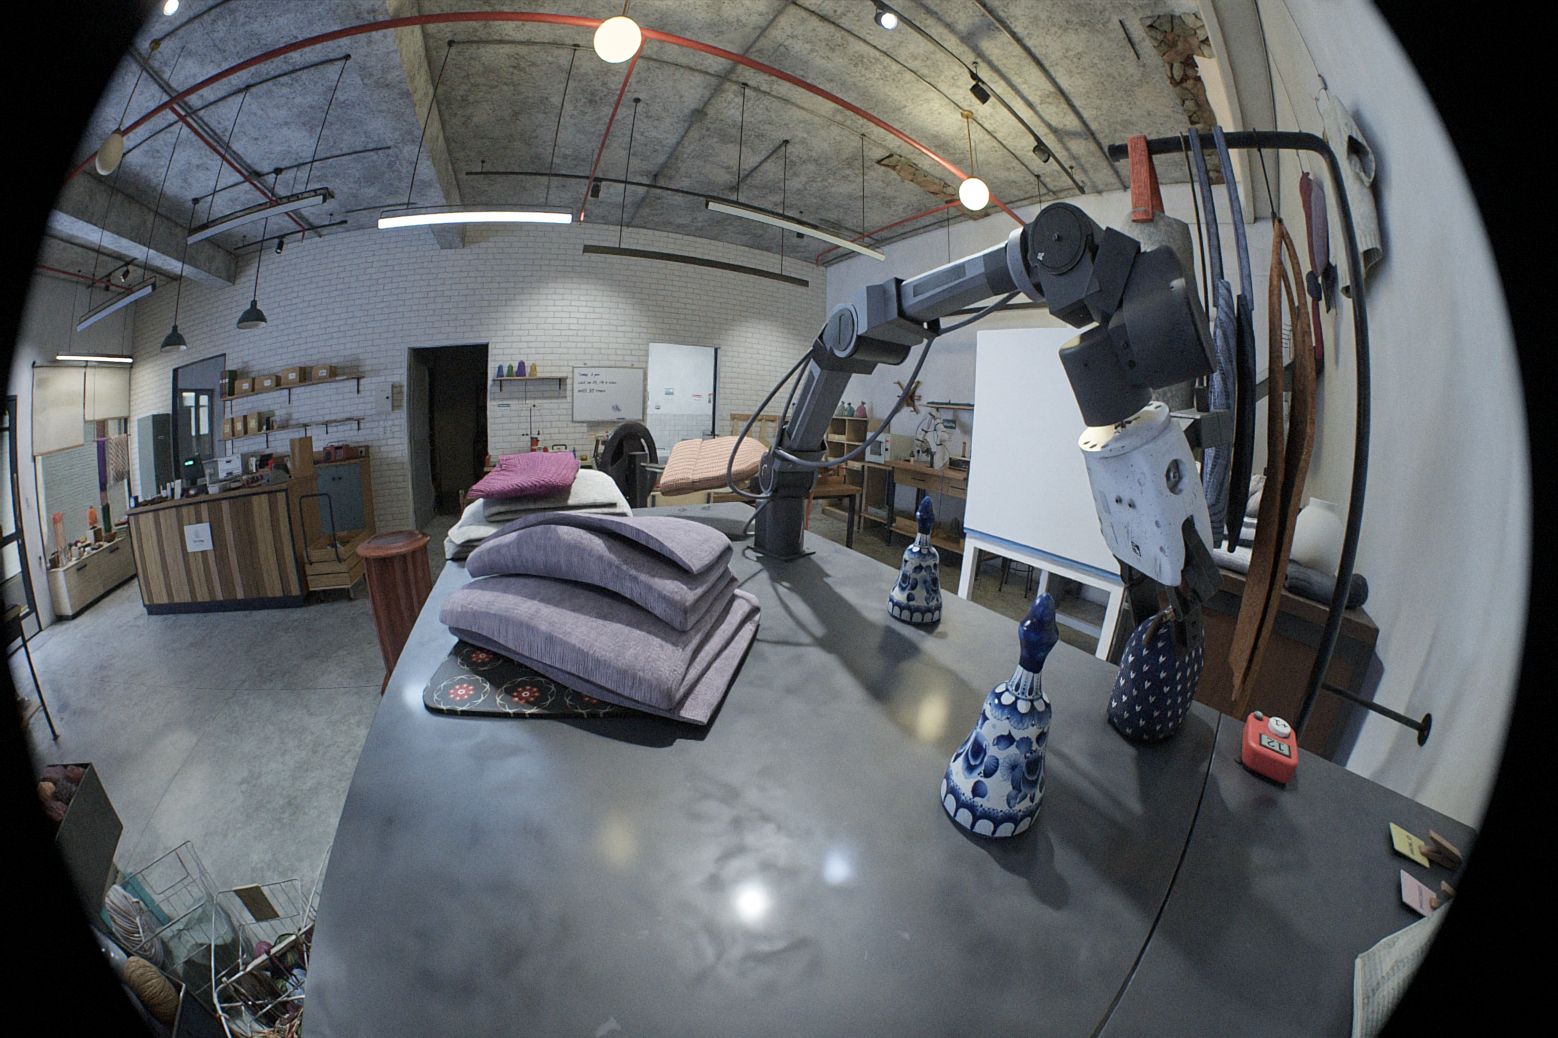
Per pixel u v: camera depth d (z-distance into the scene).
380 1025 0.059
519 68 1.711
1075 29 1.096
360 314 3.268
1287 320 1.370
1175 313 0.155
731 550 0.439
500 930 0.131
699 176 3.579
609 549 0.352
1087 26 1.032
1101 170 2.258
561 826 0.203
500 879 0.159
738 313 5.671
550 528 0.360
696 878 0.185
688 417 9.034
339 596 2.423
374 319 3.386
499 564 0.384
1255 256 1.480
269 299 2.469
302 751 1.030
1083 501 1.403
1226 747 0.208
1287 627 0.415
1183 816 0.168
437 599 0.459
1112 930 0.120
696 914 0.165
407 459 3.937
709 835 0.214
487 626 0.337
